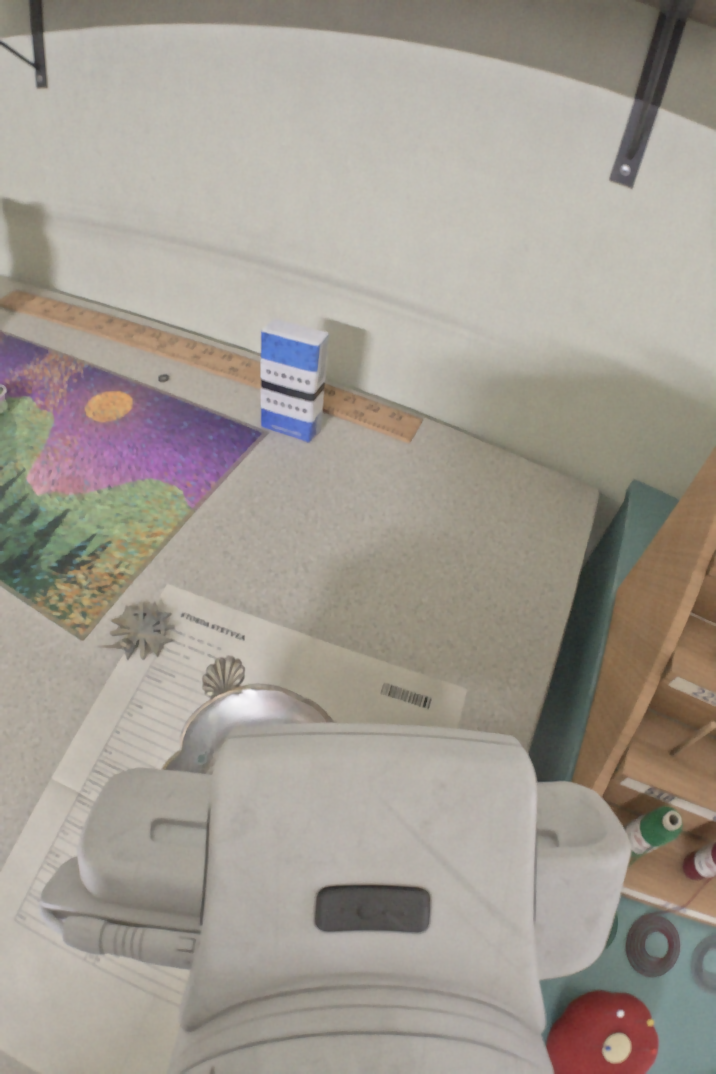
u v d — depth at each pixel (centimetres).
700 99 30.8
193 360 61.7
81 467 50.2
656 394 48.8
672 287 41.7
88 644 39.5
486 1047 8.1
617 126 35.1
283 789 10.2
